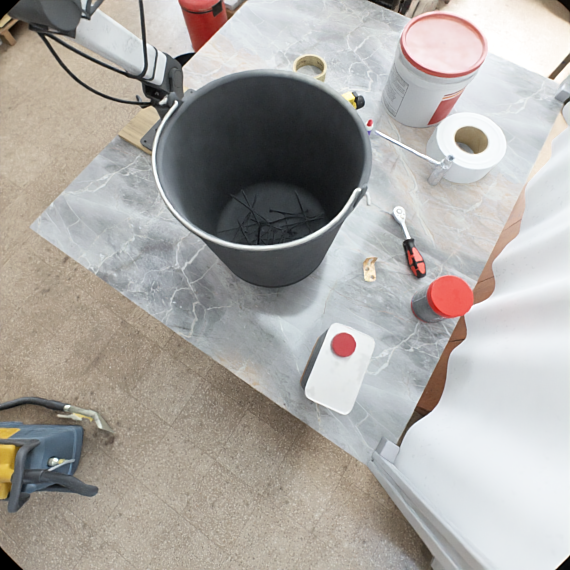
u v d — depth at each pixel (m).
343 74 0.769
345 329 0.400
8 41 1.905
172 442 1.279
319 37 0.807
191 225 0.360
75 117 1.767
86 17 0.397
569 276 0.410
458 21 0.627
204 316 0.599
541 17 1.973
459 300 0.505
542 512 0.252
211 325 0.594
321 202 0.633
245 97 0.458
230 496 1.222
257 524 1.194
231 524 1.195
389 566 1.151
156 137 0.384
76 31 0.402
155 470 1.250
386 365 0.570
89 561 1.162
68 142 1.717
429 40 0.612
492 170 0.686
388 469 0.445
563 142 0.666
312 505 1.211
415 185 0.677
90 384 1.348
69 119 1.763
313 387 0.381
